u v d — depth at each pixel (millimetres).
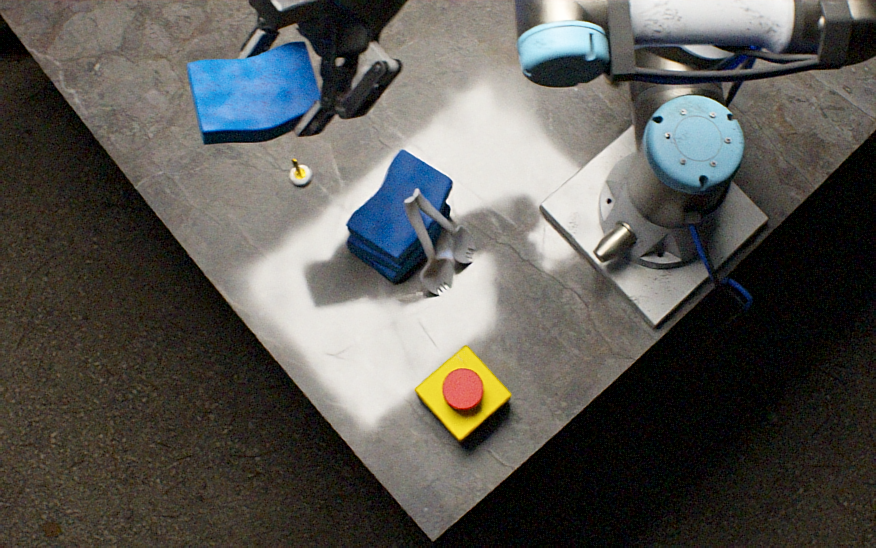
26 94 2042
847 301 1878
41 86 2046
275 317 1055
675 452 1817
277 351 1046
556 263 1062
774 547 1765
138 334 1902
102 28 1151
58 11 1160
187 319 1907
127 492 1825
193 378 1877
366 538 1794
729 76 671
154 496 1822
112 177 1986
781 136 1092
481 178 1088
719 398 1840
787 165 1083
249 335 1896
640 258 1022
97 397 1872
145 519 1811
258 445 1842
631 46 663
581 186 1066
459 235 1040
